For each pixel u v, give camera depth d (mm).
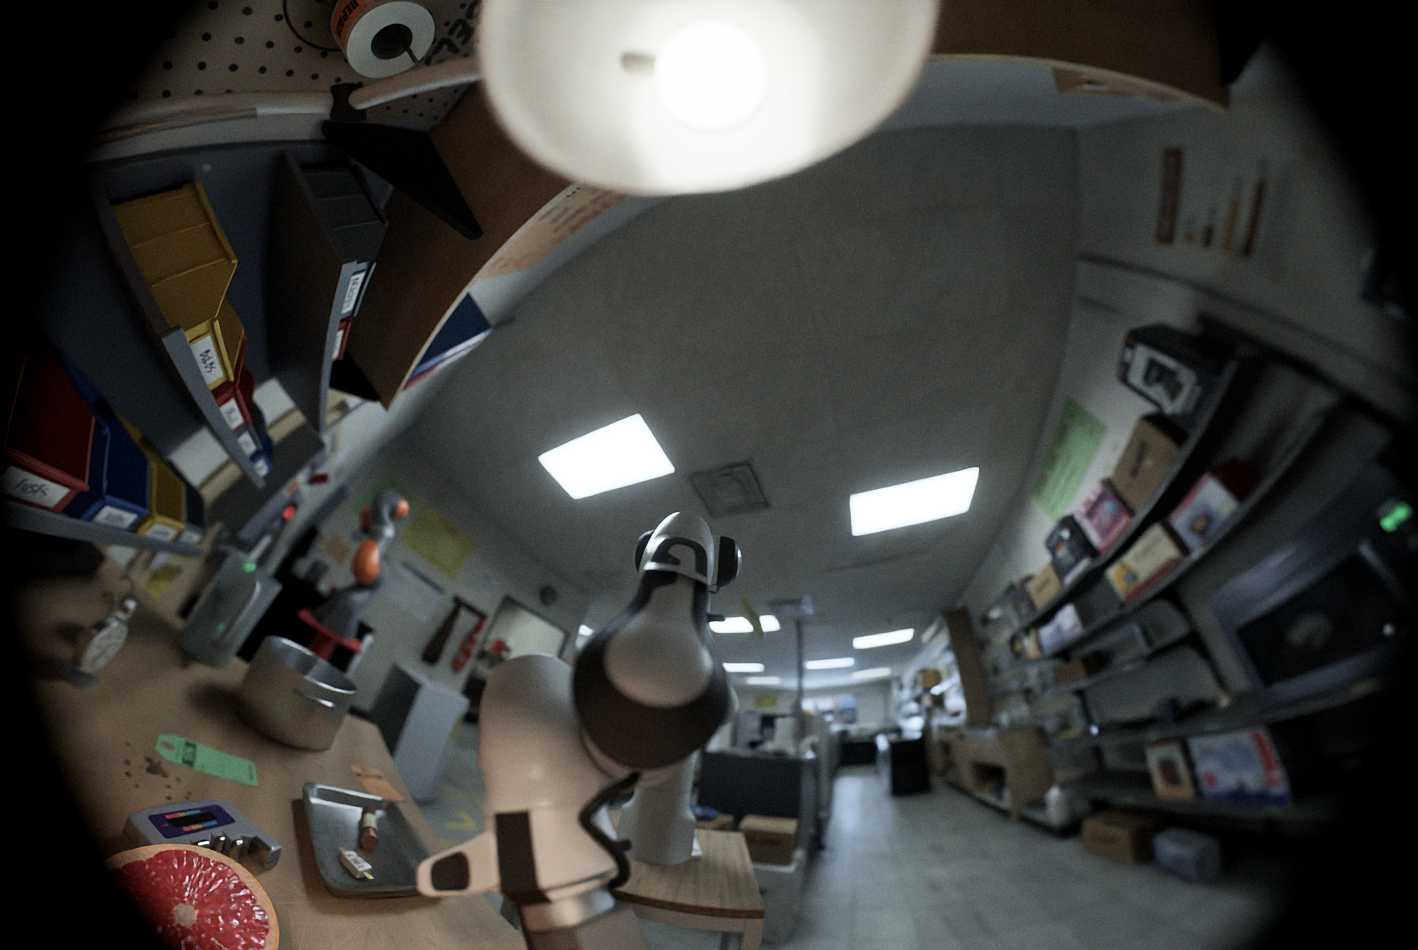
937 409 1563
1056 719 1035
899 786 2499
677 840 293
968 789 1710
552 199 239
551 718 152
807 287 1228
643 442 2081
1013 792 1006
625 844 100
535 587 3707
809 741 1948
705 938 413
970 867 560
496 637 4296
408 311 332
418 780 778
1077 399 1035
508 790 97
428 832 132
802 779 1342
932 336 1261
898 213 873
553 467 2380
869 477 2047
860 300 1225
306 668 189
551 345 1575
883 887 658
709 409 1823
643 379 1715
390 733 809
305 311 135
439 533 2561
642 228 1089
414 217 215
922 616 3901
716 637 5188
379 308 316
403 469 2246
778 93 66
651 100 72
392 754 720
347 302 165
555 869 65
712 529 2706
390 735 800
